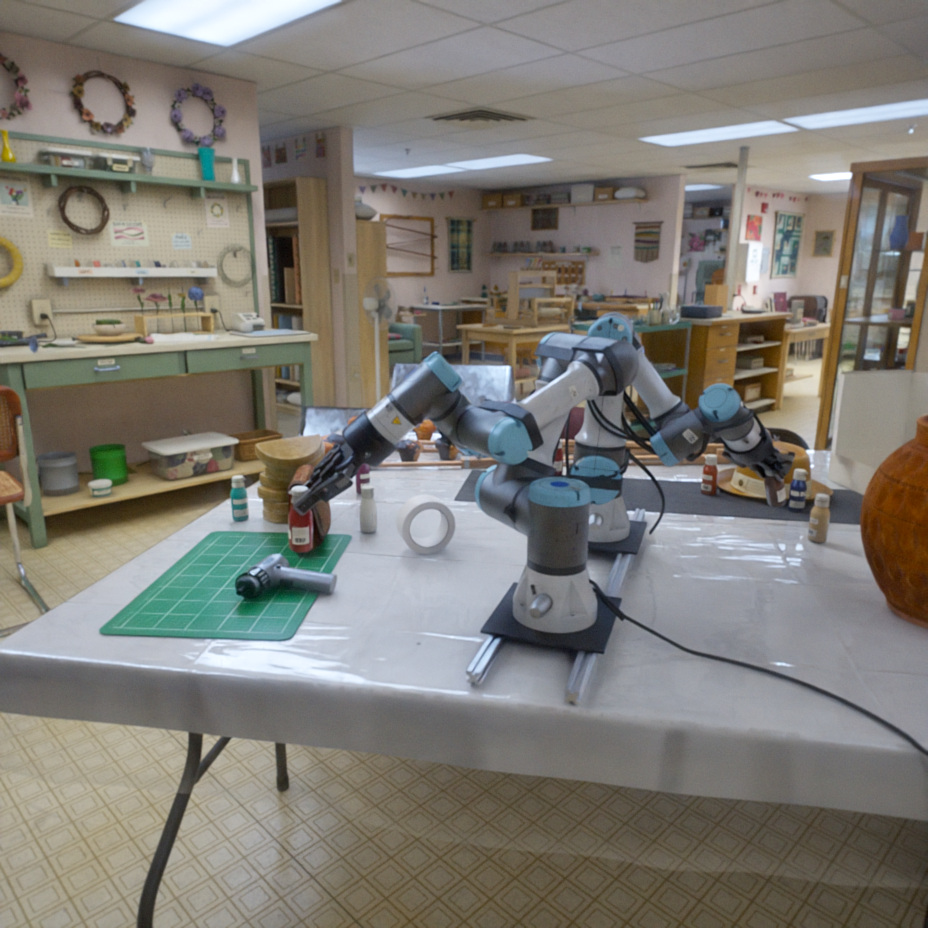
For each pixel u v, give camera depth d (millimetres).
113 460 3797
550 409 1045
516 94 4671
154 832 1734
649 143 6469
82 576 3143
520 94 4670
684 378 5683
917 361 3548
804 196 10786
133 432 4291
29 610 2834
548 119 5451
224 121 4331
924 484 1091
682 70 4087
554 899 1558
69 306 3902
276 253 6272
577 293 9890
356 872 1622
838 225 10721
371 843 1703
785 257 10659
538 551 1074
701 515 1681
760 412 6790
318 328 6208
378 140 6415
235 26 3407
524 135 6116
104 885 1588
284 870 1627
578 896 1566
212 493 4292
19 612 2817
